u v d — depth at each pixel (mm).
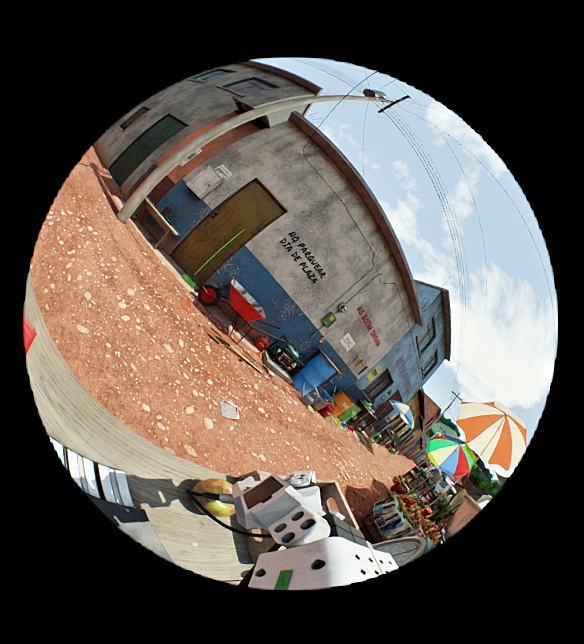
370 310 3777
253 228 2664
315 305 3405
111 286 883
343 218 2845
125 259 1212
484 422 1324
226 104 1143
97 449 63
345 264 3221
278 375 3116
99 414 105
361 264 3295
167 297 1697
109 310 780
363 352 4217
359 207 2808
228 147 1796
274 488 64
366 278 3443
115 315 826
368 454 3669
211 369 1613
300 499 56
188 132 1376
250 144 1864
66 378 69
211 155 1793
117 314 852
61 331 279
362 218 2913
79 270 513
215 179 1944
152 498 79
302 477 102
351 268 3282
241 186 2240
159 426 680
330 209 2731
